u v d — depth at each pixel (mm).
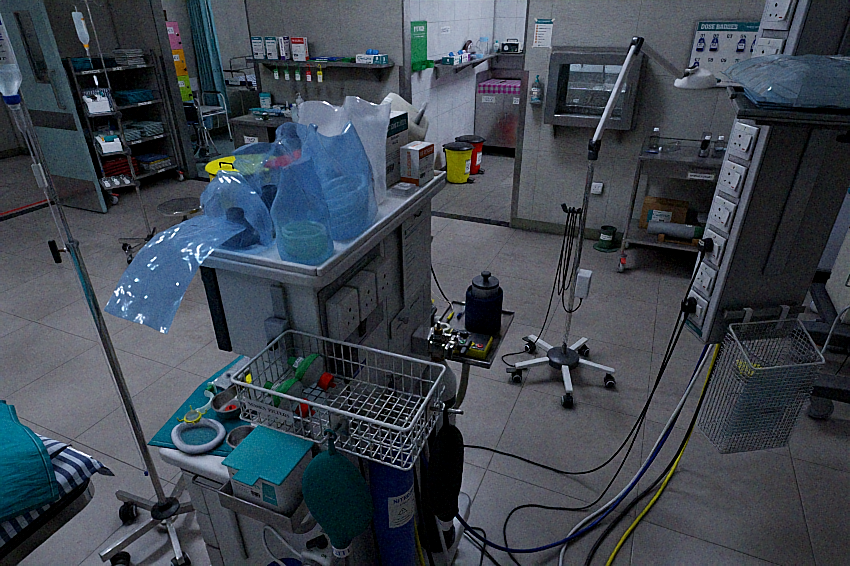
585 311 3402
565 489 2158
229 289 935
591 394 2680
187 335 3185
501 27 6720
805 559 1880
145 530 1901
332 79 4761
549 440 2400
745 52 3445
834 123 969
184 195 5541
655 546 1929
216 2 7643
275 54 4705
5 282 3815
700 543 1938
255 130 4722
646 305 3465
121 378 1657
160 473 2246
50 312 3436
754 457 2303
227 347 1006
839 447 2351
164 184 5887
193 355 3002
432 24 5105
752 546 1926
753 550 1912
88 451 2359
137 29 5414
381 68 4526
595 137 2226
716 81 2365
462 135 6468
